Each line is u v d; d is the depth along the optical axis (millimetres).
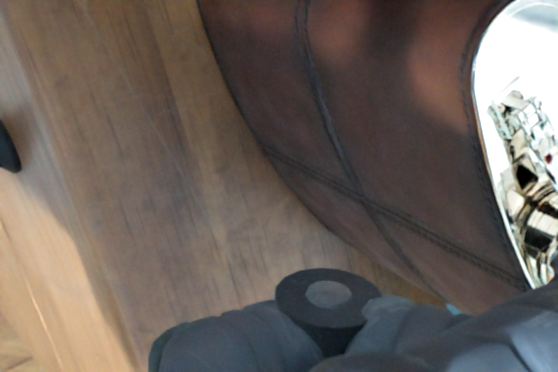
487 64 162
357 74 189
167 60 244
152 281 258
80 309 358
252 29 220
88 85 236
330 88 202
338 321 130
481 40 159
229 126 257
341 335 130
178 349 127
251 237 270
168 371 126
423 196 193
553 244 172
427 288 244
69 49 231
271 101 231
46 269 385
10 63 239
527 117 164
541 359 92
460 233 190
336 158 219
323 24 194
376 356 92
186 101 249
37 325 477
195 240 261
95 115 239
